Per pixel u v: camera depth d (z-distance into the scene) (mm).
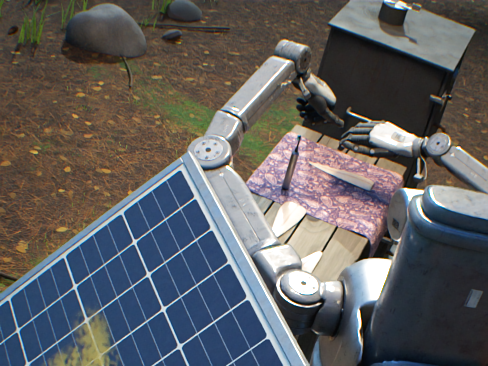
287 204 3164
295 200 3216
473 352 2247
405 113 3538
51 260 2254
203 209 2099
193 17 5737
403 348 2231
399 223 2307
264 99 2781
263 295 1907
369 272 2399
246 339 1878
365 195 3337
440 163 3145
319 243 3077
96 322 2090
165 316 2004
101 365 2023
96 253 2194
